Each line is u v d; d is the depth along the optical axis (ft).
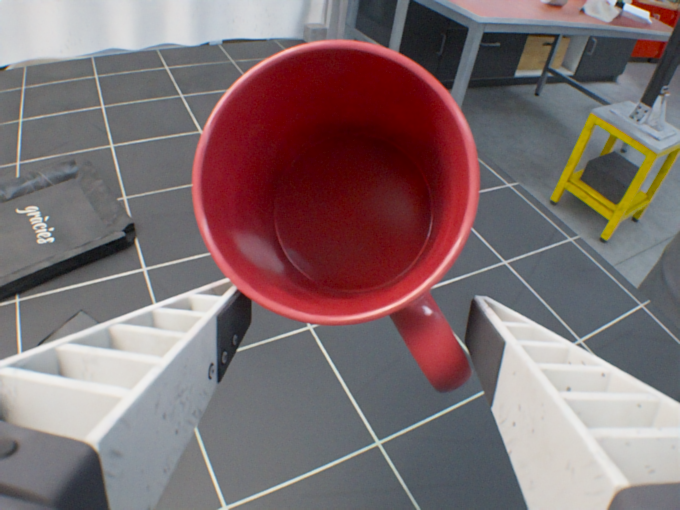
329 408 1.224
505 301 1.610
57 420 0.258
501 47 9.107
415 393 1.294
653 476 0.254
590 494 0.224
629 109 6.001
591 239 6.307
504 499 1.093
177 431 0.316
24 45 2.489
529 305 1.612
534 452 0.306
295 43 3.183
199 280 1.484
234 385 1.232
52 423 0.259
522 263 1.775
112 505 0.219
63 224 1.546
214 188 0.474
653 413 0.295
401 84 0.473
